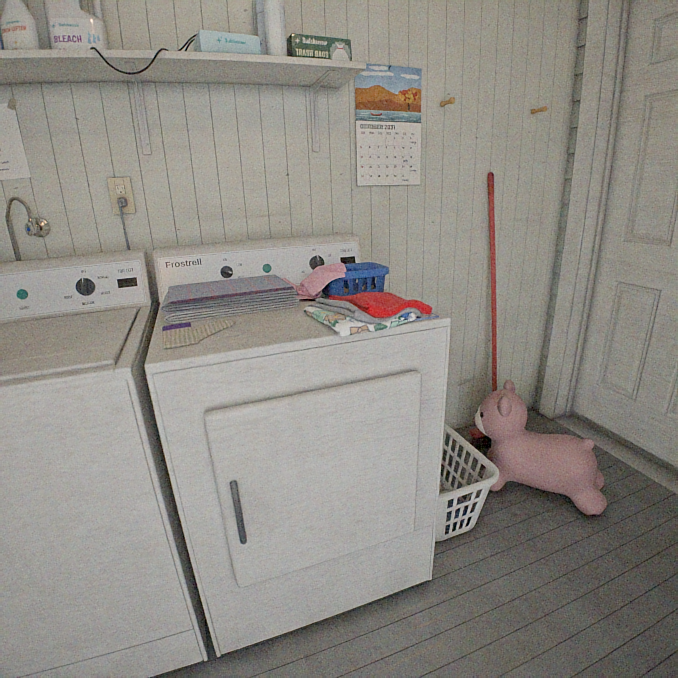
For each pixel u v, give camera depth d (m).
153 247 1.358
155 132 1.252
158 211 1.328
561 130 1.785
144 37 1.158
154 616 0.929
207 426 0.793
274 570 0.968
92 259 1.141
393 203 1.612
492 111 1.636
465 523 1.436
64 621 0.848
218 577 0.959
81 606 0.852
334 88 1.398
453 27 1.470
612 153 1.735
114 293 1.155
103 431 0.753
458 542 1.423
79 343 0.851
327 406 0.872
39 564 0.787
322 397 0.861
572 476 1.463
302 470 0.902
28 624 0.819
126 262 1.167
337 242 1.379
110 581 0.858
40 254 1.242
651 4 1.453
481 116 1.626
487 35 1.526
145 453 0.798
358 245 1.403
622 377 1.872
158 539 0.867
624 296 1.805
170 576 0.909
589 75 1.644
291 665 1.044
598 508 1.449
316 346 0.856
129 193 1.273
